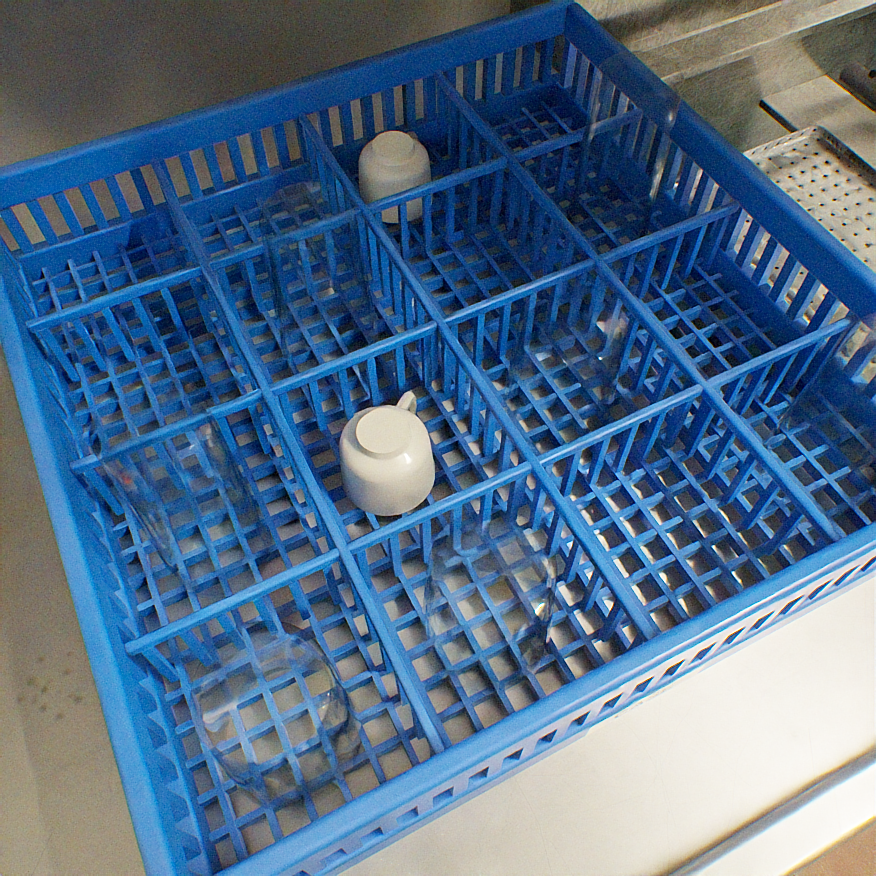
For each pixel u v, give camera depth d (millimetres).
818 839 404
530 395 562
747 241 584
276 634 486
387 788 346
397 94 771
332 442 543
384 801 344
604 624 452
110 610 412
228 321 519
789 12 822
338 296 616
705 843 423
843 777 420
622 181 693
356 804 343
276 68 751
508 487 538
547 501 532
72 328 602
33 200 591
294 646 478
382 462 481
